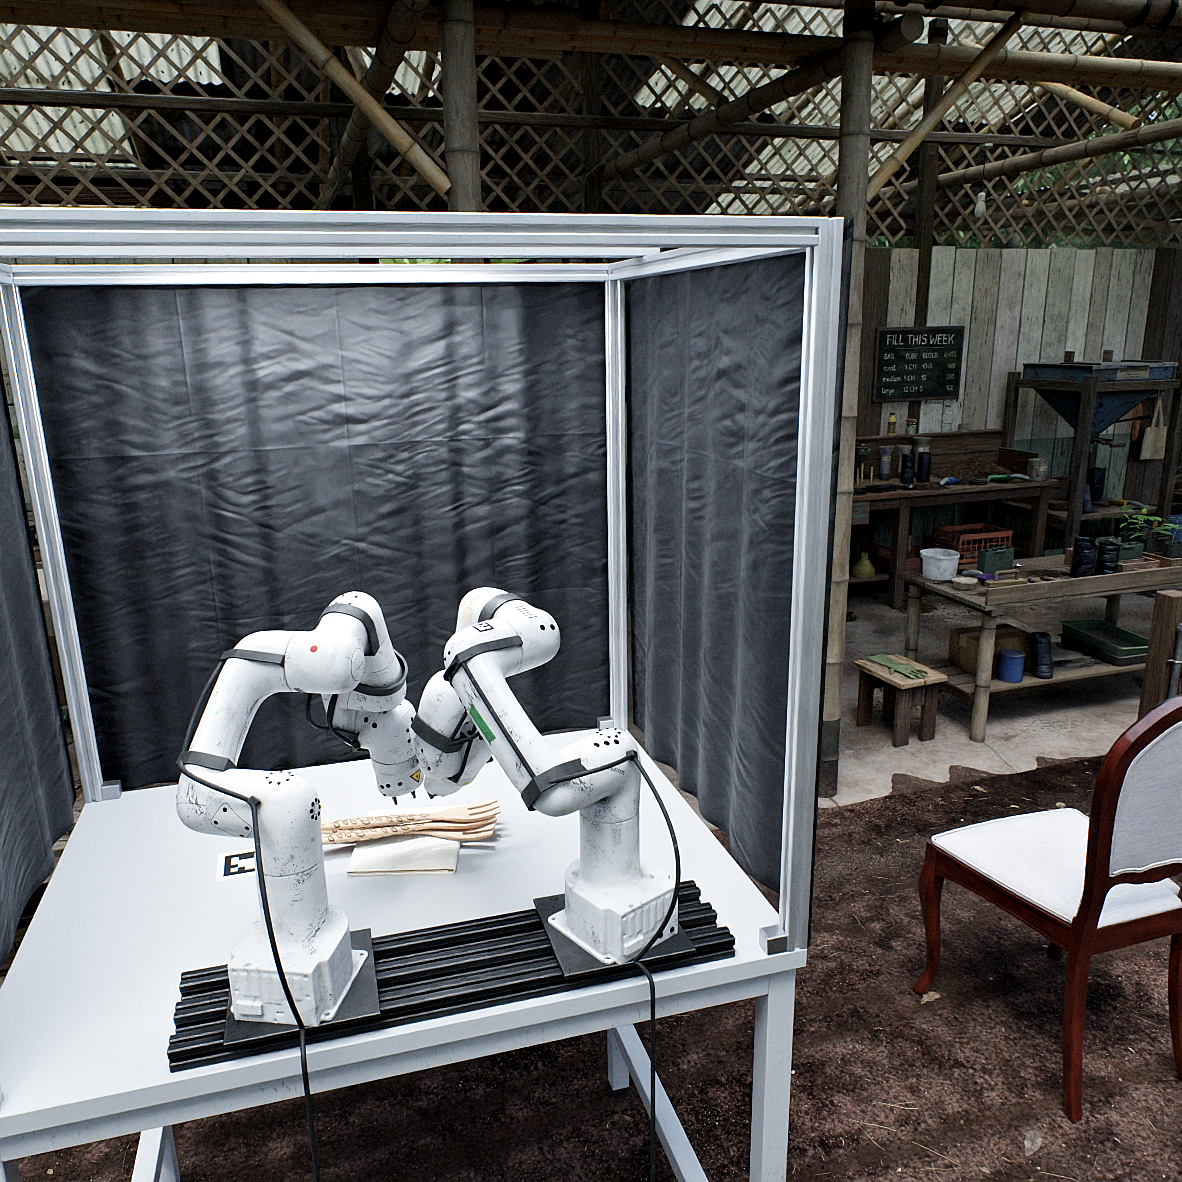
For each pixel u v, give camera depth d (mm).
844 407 3247
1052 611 5902
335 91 6391
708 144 7751
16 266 1515
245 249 1428
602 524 1932
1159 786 1947
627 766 1218
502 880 1487
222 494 1723
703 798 1656
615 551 1919
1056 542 7140
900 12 5770
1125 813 1951
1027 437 6819
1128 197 6604
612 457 1867
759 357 1308
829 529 1172
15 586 1524
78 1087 1094
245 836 1129
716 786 1613
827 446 1124
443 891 1461
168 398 1667
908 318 6288
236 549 1754
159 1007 1221
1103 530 7249
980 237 6323
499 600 1318
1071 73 3722
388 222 932
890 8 5728
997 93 7397
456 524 1861
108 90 6116
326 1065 1151
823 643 1205
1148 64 3734
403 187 5175
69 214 857
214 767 1145
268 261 5046
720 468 1469
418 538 1853
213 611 1781
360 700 1375
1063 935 2136
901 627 5652
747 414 1377
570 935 1282
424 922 1386
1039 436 6848
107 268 1550
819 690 1209
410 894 1455
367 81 3363
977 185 9020
